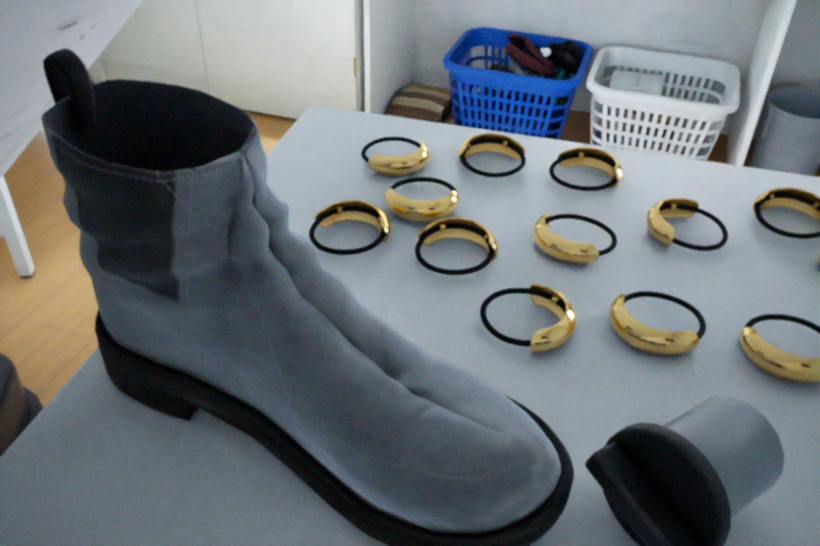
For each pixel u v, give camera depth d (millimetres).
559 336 466
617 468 348
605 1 2469
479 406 376
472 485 343
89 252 382
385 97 2607
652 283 533
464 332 488
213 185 334
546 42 2534
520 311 506
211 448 410
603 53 2421
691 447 333
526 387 451
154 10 2522
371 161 636
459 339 483
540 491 348
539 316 502
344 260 546
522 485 344
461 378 395
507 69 2439
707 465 329
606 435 423
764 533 375
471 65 2746
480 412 372
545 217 563
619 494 342
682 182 644
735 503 345
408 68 2779
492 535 342
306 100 2526
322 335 368
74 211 362
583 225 589
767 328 497
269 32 2426
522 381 454
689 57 2413
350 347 376
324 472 377
